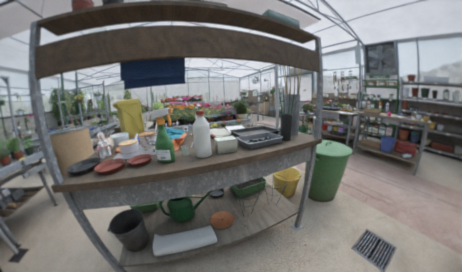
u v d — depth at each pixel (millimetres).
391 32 2055
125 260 515
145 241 639
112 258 459
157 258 577
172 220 886
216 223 870
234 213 975
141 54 369
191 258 772
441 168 1078
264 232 997
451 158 1189
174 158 564
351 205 1097
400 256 448
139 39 353
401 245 513
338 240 779
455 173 829
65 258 475
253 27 578
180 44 410
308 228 965
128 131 3387
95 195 401
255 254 806
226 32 458
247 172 658
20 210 616
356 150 2438
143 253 589
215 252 833
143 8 337
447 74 1223
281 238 917
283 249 818
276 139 729
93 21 302
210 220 898
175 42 402
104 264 570
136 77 427
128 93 5768
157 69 450
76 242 641
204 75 10806
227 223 870
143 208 921
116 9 295
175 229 807
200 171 527
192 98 7827
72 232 712
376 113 1779
